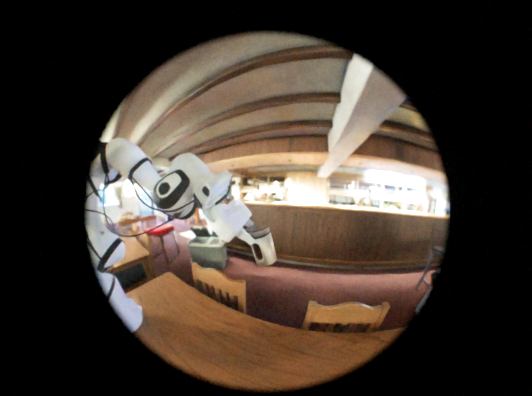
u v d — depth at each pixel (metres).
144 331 0.173
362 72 0.239
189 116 0.924
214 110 0.918
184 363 0.135
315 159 1.727
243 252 2.412
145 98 0.451
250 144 1.781
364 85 0.282
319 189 3.261
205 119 1.051
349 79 0.377
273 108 0.953
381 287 1.055
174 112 0.718
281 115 1.070
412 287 0.796
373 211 1.446
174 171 0.225
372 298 0.934
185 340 0.214
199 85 0.529
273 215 2.114
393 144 1.029
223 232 0.212
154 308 0.291
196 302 0.406
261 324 0.343
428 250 1.061
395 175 2.315
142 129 0.841
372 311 0.260
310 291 1.292
